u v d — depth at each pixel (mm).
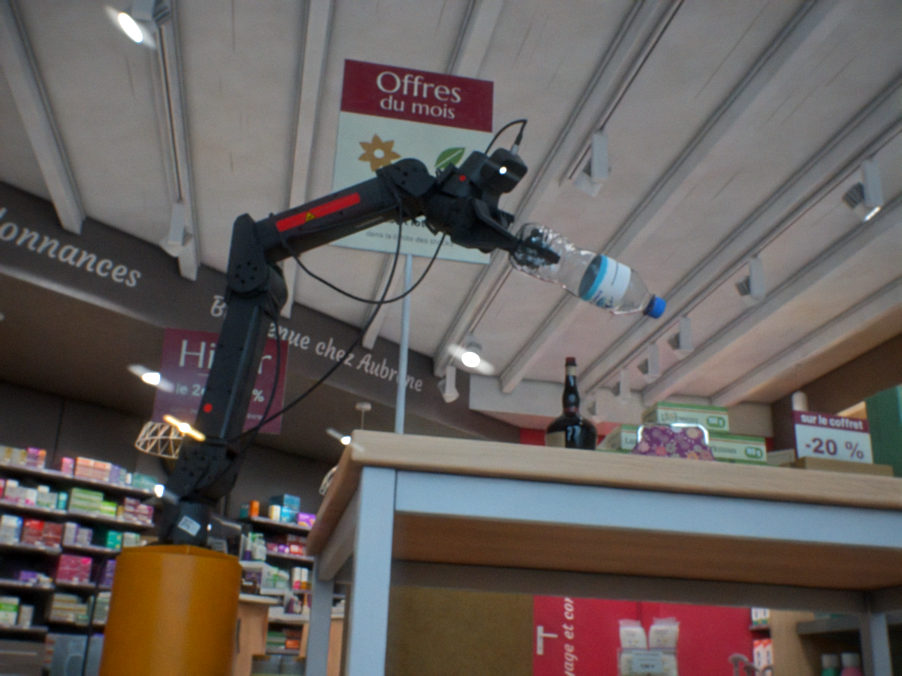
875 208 4100
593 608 7538
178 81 4027
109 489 6721
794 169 4558
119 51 3910
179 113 4171
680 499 986
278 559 7713
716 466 984
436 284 5972
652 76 3931
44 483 6609
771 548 1303
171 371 2351
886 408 1336
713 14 3568
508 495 952
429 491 937
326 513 1186
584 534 1255
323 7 3416
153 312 5485
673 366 7220
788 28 3590
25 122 4203
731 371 7281
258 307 1315
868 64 3806
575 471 953
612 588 1598
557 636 7411
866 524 1018
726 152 4442
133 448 7177
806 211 4610
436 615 2623
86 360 6112
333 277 5932
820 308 6095
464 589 1550
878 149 4090
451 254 1798
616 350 6795
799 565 1440
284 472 8125
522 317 6427
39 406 6734
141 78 4077
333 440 7775
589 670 7373
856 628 2800
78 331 5620
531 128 4319
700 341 6717
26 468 6211
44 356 6070
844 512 1018
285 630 7503
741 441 1296
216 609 1172
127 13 3133
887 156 4422
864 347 6706
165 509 1237
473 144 1887
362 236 1774
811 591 1665
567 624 7457
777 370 6896
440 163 1858
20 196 5016
